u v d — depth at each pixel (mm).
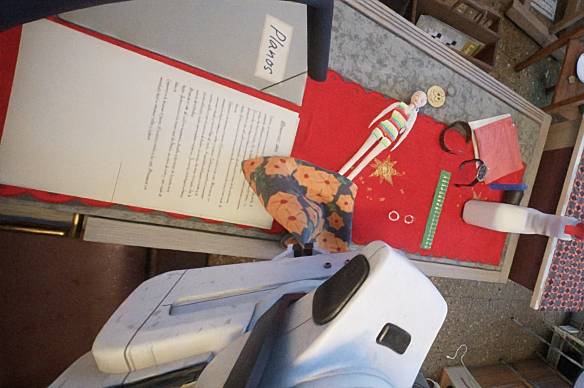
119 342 99
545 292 556
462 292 1354
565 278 584
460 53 795
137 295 126
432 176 477
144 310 116
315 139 373
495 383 1377
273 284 150
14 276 389
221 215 332
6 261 383
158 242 311
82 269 422
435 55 443
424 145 459
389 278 88
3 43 237
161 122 292
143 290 130
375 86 403
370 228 435
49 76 250
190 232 323
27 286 396
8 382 405
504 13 1196
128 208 292
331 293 90
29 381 416
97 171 275
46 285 405
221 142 321
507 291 1525
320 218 345
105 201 283
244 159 335
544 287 551
